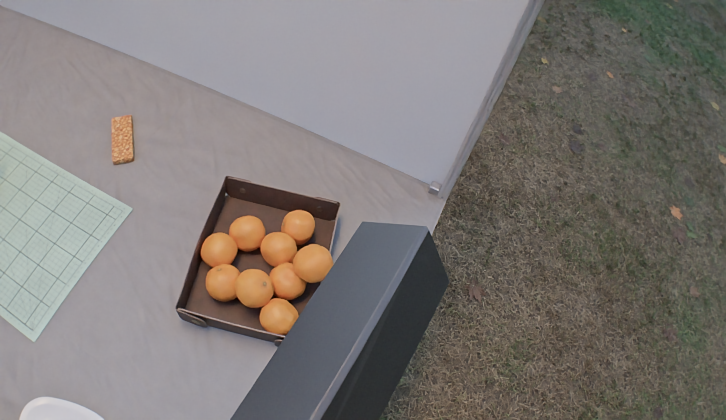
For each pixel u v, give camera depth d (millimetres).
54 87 997
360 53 850
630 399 1629
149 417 672
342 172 997
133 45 1058
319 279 778
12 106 946
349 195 969
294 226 844
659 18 3564
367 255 161
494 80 760
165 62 1060
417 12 748
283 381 134
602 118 2526
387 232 166
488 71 775
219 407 705
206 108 1032
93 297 758
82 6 1023
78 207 842
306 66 918
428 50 792
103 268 791
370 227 171
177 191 905
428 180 1010
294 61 920
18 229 790
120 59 1078
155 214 869
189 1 902
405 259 154
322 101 968
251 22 888
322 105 976
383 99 906
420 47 794
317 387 129
